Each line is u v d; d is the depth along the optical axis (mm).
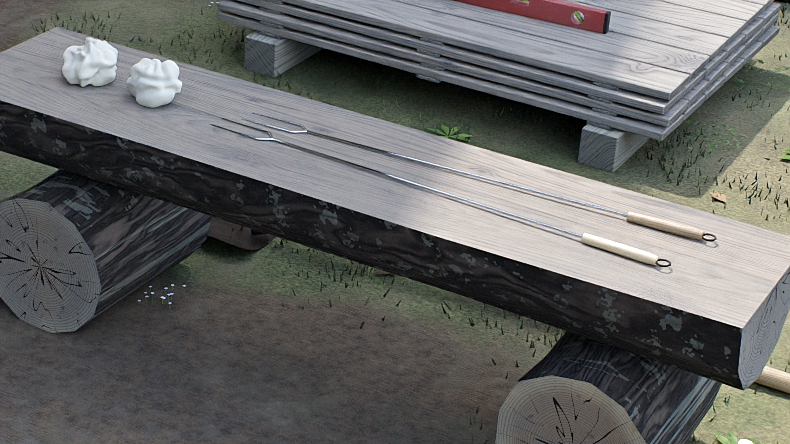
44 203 3196
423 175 3022
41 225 3220
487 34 4268
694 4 4563
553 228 2864
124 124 3116
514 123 4314
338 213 2910
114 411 3094
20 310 3327
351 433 3087
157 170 3075
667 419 2859
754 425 3202
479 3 4430
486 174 3043
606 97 4087
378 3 4402
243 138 3101
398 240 2881
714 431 3176
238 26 4748
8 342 3268
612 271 2766
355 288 3539
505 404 2880
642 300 2701
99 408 3099
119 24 4698
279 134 3126
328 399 3177
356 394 3198
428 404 3186
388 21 4300
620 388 2809
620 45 4268
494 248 2806
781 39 4959
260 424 3091
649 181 4078
